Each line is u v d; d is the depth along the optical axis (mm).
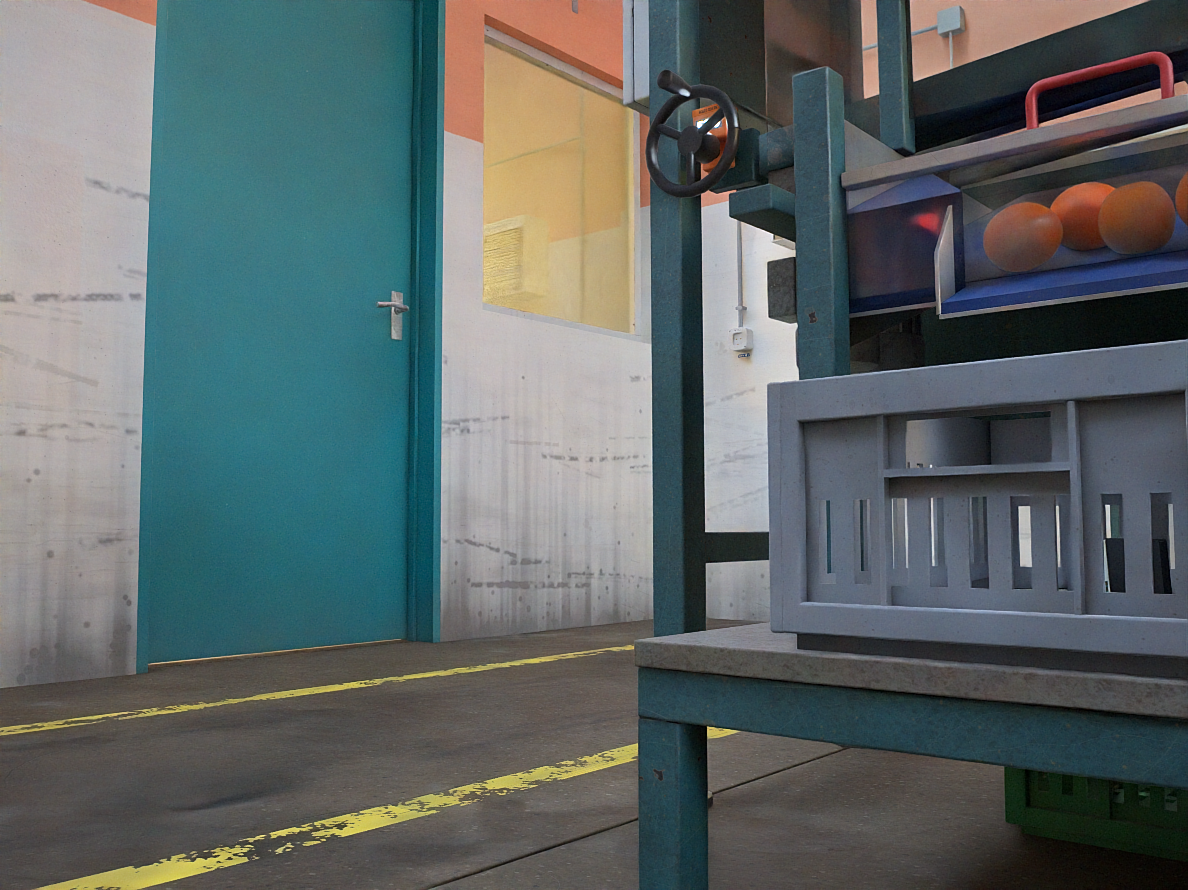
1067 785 1323
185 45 2848
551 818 1283
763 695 760
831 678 721
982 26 3533
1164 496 950
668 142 1389
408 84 3437
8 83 2392
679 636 856
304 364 3088
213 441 2857
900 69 1194
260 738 1773
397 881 1052
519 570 3556
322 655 2939
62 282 2466
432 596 3271
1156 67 1112
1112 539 686
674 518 1351
